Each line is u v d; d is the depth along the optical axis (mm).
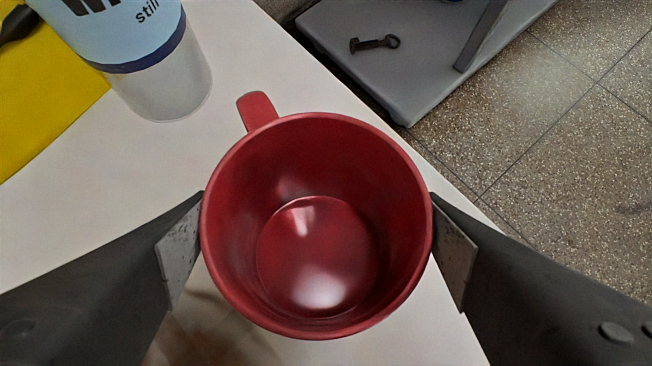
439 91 906
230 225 146
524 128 1048
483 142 1035
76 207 218
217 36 261
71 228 214
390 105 900
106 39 156
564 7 1198
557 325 59
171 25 173
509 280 73
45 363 53
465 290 92
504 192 983
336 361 188
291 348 191
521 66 1121
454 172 1005
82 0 137
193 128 236
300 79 247
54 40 260
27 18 250
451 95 1089
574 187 985
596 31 1163
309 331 104
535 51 1139
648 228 945
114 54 165
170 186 222
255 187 160
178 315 197
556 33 1162
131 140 233
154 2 157
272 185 175
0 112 240
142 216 216
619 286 896
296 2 1021
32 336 54
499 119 1059
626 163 1007
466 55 866
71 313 60
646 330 55
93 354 63
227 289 107
